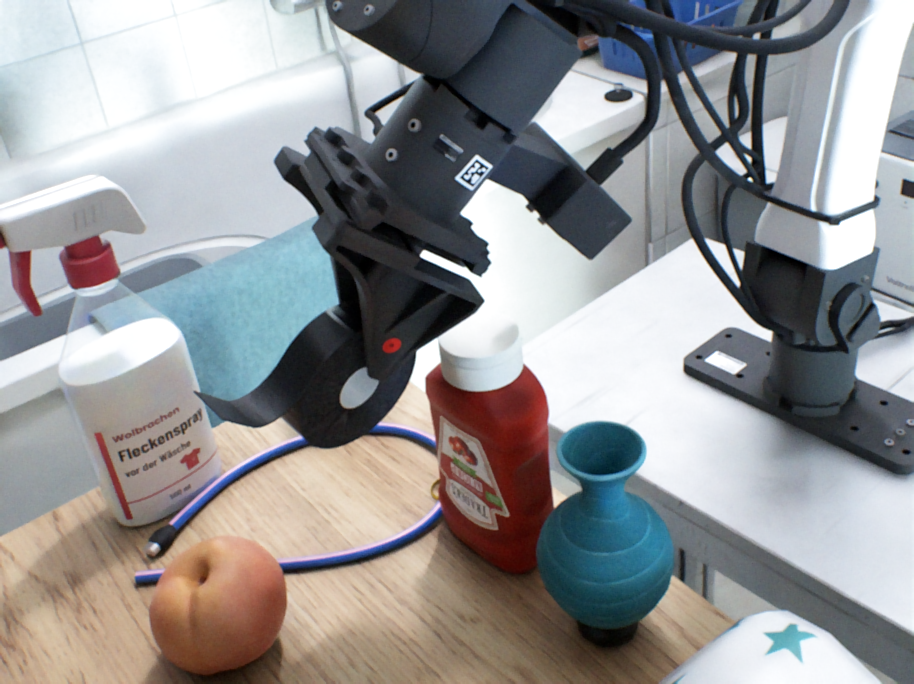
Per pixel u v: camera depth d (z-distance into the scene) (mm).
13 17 2036
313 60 2439
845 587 703
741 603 1777
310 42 2433
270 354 1741
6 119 2101
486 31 470
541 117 2051
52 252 2180
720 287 1004
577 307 2210
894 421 813
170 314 1602
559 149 570
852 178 720
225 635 606
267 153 2388
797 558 727
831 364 802
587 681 617
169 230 2314
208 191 2338
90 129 2208
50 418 1576
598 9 477
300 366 567
